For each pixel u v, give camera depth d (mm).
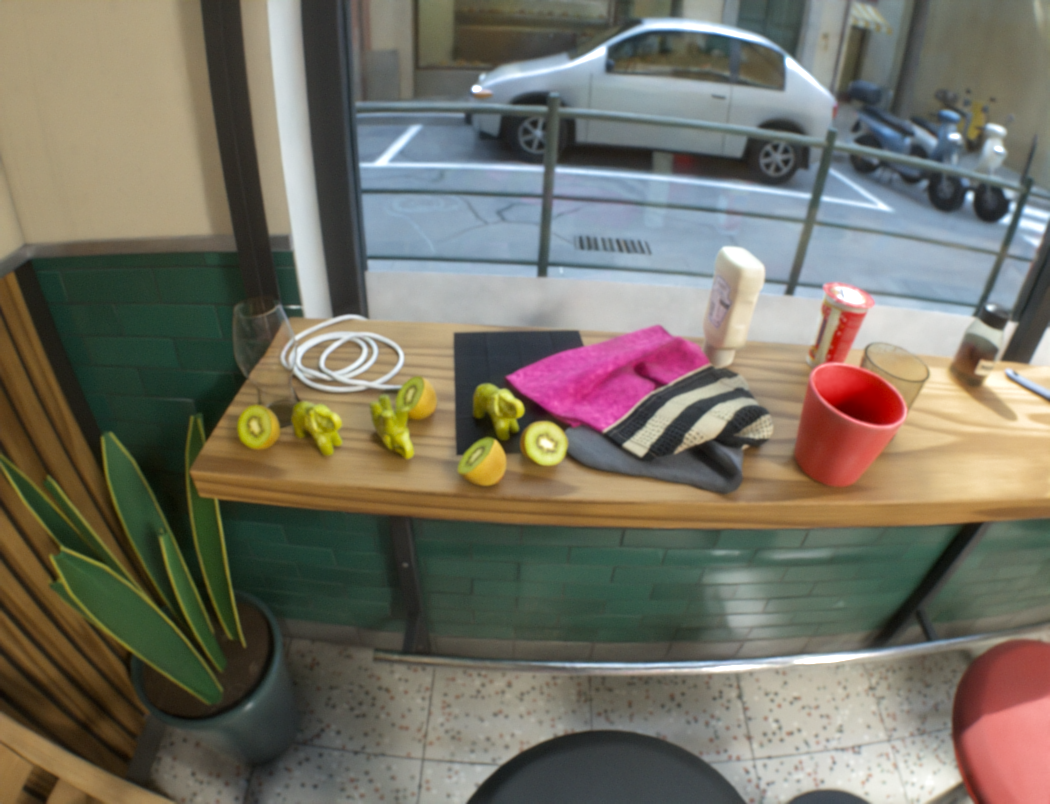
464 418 618
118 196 723
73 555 521
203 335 862
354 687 1325
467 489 535
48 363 842
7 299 730
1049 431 637
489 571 1194
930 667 1355
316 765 1149
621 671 1133
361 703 1292
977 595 1296
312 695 1295
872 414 558
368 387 652
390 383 665
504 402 575
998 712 552
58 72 606
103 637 983
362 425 602
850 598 1265
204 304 830
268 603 1327
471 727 1263
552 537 1121
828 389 577
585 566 1177
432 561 1181
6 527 734
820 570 1190
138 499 878
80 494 934
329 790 1104
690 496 538
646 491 542
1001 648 640
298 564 1213
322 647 1409
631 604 1261
